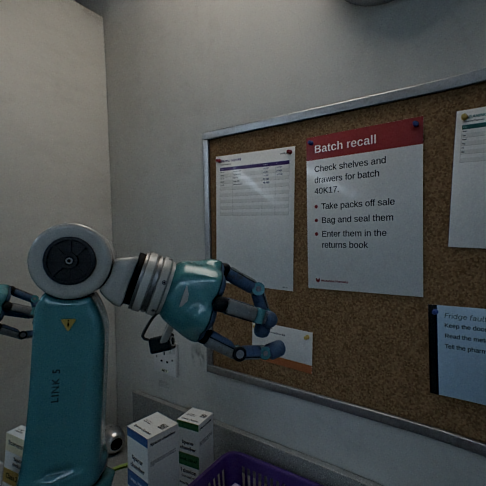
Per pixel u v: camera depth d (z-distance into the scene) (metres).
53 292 0.312
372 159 0.650
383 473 0.681
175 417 0.972
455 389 0.593
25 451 0.310
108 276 0.333
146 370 1.063
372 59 0.654
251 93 0.806
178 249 0.963
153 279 0.339
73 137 1.019
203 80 0.883
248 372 0.836
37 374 0.311
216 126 0.867
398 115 0.624
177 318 0.346
